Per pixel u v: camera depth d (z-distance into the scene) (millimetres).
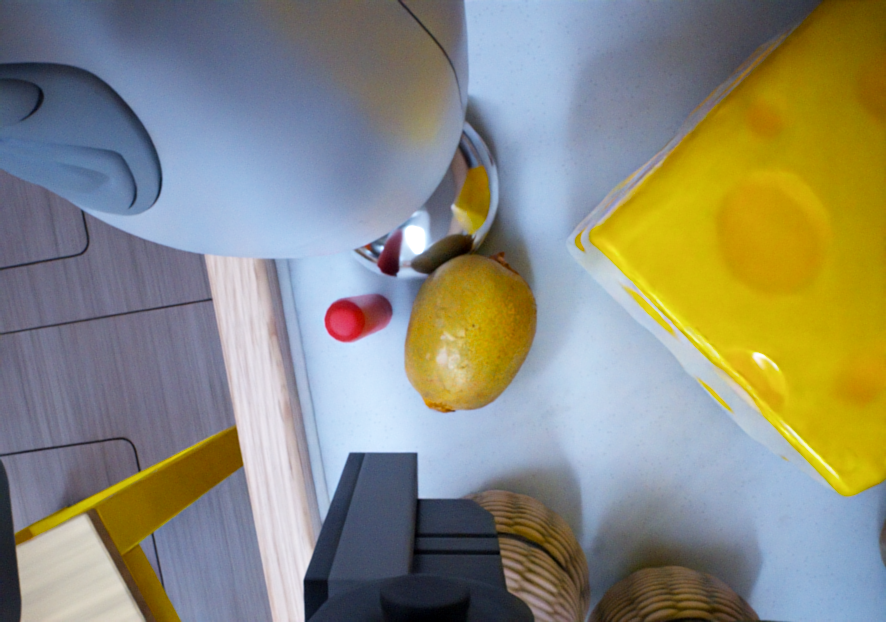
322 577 62
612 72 344
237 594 1360
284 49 71
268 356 355
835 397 256
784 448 286
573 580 320
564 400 366
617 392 363
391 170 107
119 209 88
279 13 67
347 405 376
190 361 1308
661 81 342
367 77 86
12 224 1302
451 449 374
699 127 252
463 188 327
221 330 356
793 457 285
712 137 249
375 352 371
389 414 374
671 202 251
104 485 1353
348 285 367
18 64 52
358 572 63
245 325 354
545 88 347
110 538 616
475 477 375
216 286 353
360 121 91
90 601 611
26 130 65
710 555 370
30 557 611
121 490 683
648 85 343
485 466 374
